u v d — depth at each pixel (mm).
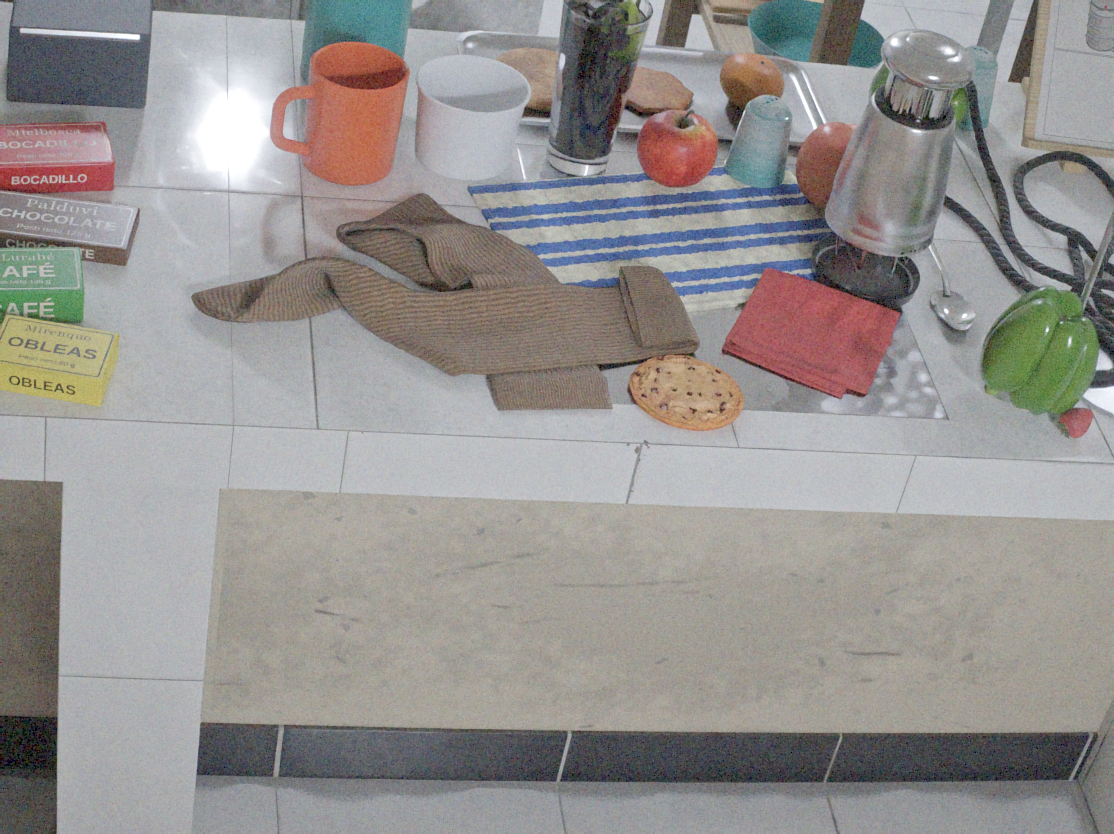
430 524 2270
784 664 2482
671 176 1850
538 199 1823
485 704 2456
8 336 1531
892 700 2549
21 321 1547
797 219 1869
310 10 1877
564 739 2501
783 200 1890
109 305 1618
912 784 2640
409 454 1573
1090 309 1826
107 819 1843
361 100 1742
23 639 2298
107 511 1621
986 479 1668
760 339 1718
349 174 1788
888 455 1638
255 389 1570
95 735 1774
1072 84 2026
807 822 2563
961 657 2518
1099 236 1948
